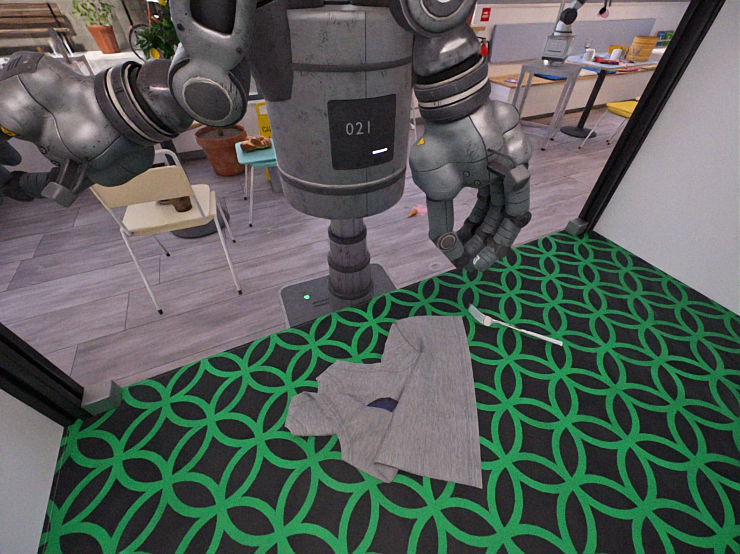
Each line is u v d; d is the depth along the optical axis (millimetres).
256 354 624
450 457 491
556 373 602
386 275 1542
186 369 598
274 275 1943
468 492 460
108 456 489
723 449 507
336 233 987
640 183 808
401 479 471
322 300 1415
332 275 1103
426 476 473
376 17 545
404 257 2085
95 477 468
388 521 434
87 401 515
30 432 453
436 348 637
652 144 762
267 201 2587
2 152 430
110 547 411
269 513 439
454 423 529
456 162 383
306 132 661
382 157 721
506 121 385
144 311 1722
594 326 686
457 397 562
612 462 491
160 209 1615
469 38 313
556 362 619
